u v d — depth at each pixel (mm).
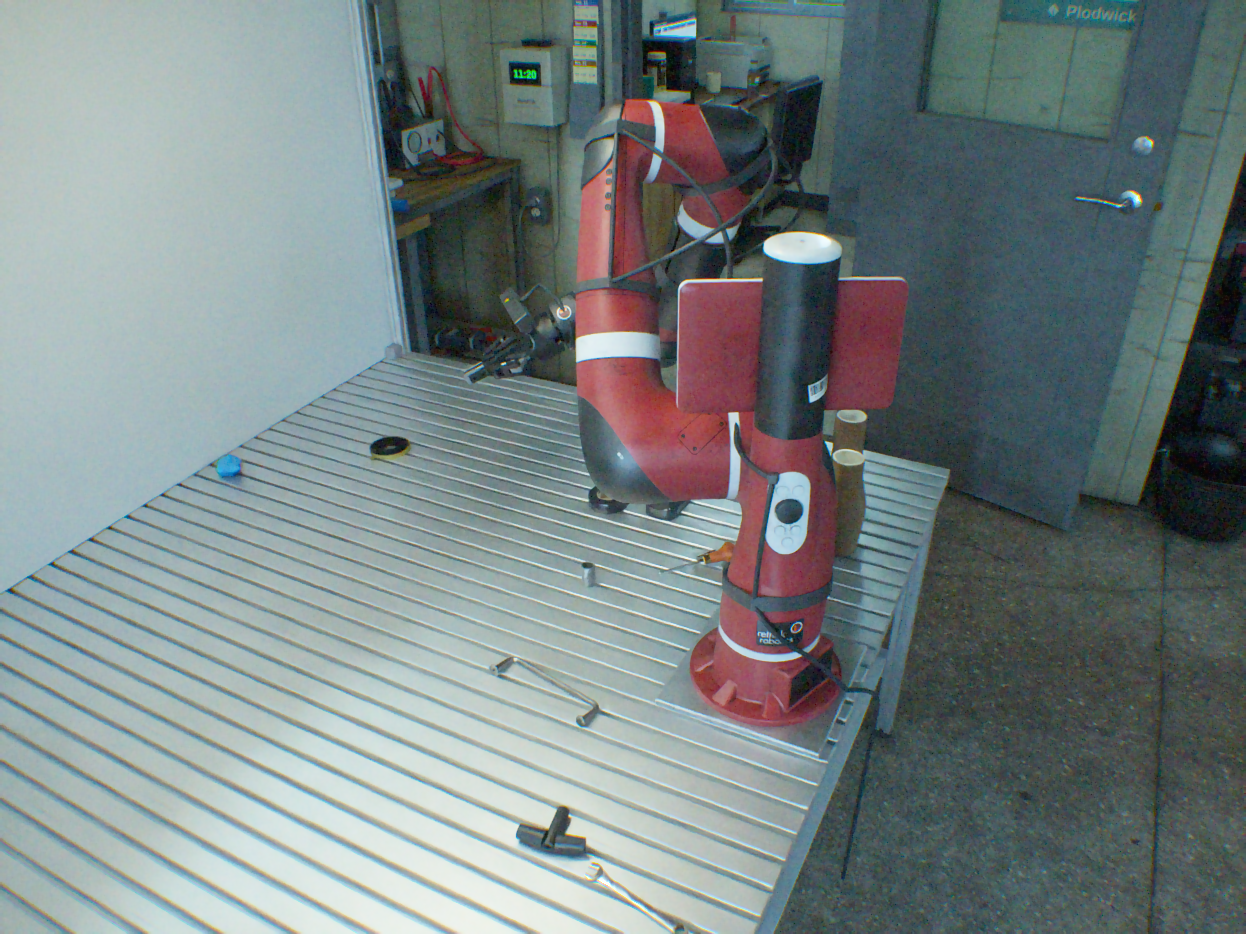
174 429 1732
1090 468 2961
